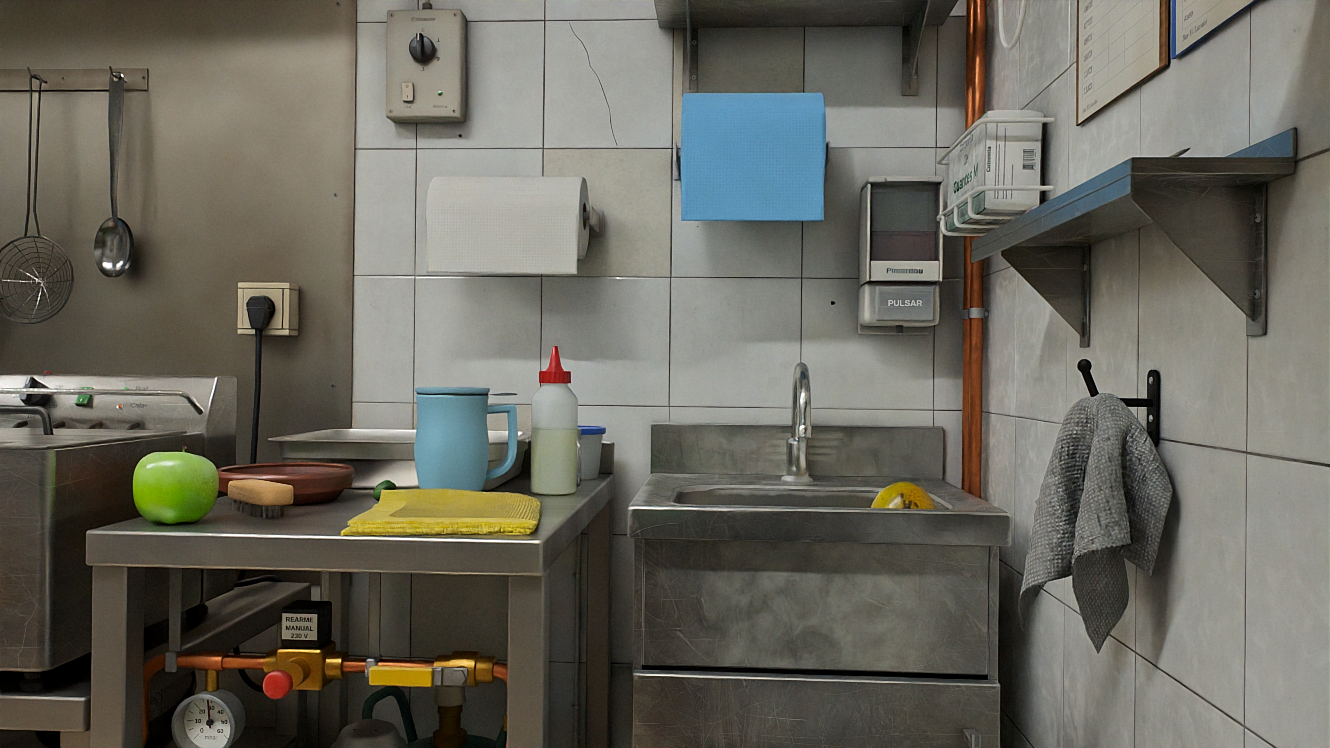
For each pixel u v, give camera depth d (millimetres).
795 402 1560
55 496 1032
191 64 1681
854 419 1615
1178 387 887
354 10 1664
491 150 1653
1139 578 965
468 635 1652
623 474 1637
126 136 1687
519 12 1651
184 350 1679
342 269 1663
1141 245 969
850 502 1519
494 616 1649
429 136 1659
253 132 1674
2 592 1024
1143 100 968
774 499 1526
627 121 1639
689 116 1450
